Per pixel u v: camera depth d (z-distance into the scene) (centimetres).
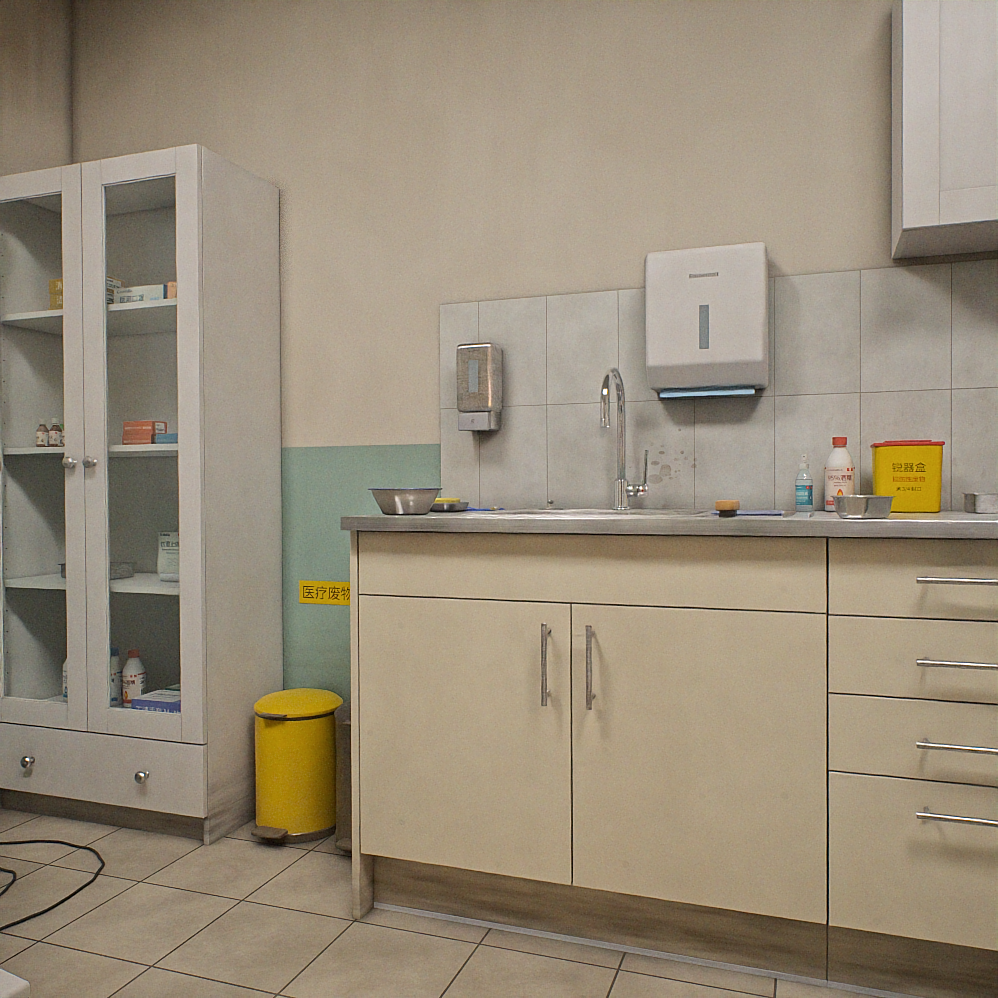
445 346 250.0
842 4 214.0
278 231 268.2
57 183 249.2
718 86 224.2
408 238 254.4
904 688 157.4
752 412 221.7
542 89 240.1
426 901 197.3
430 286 252.3
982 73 181.4
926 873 156.6
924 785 156.5
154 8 283.9
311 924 193.9
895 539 157.6
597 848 177.0
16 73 275.1
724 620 167.9
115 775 245.1
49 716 253.0
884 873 159.0
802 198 217.7
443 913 195.9
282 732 238.0
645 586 173.0
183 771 237.2
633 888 174.7
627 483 224.3
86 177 245.6
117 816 250.8
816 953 169.3
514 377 243.0
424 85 252.0
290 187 267.6
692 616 170.0
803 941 170.1
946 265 206.3
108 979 172.5
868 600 159.2
